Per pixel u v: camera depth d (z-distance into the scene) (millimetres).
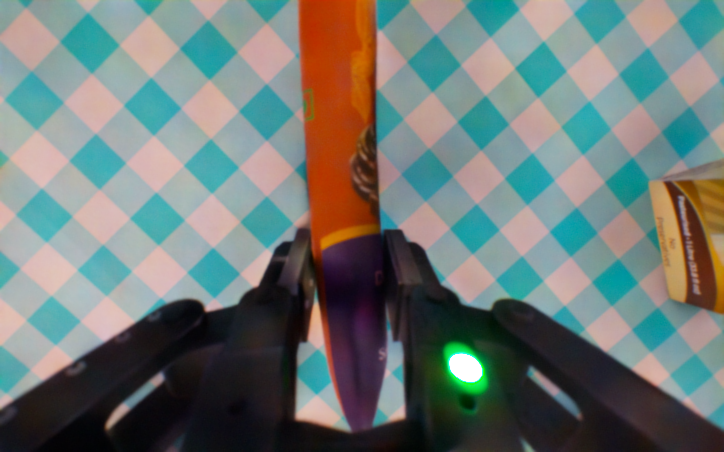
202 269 159
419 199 159
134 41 144
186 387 65
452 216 161
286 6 145
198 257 158
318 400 171
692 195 144
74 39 143
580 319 172
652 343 176
